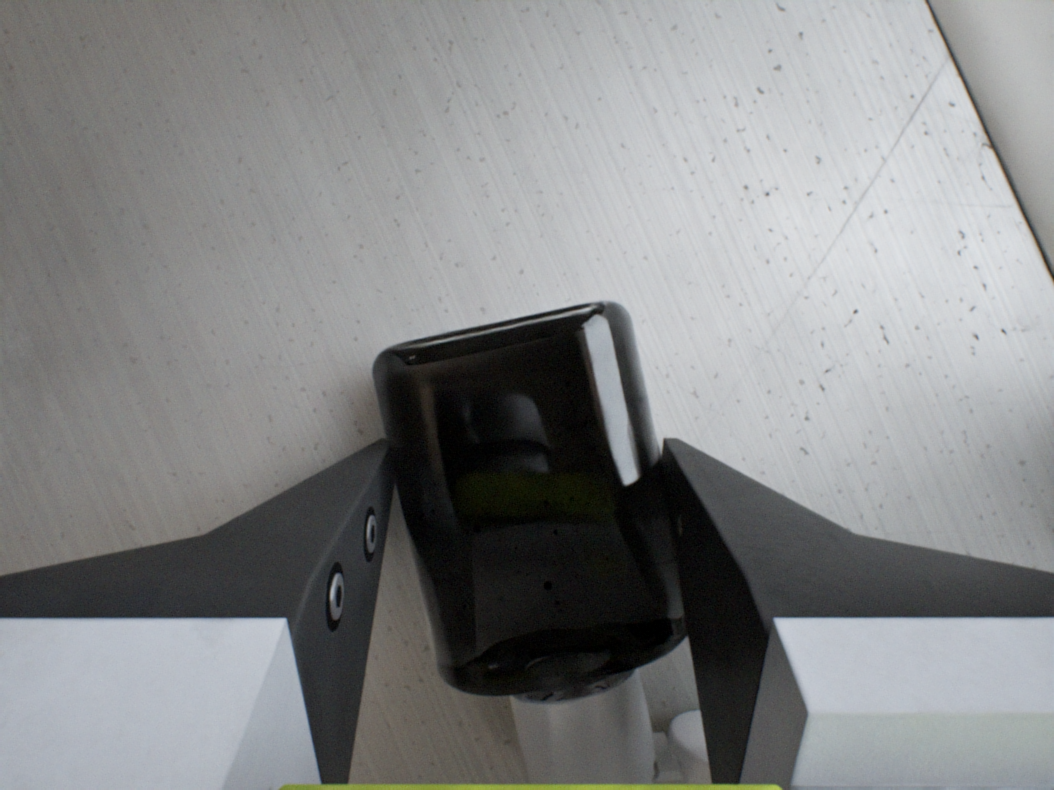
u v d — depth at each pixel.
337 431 0.142
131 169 0.141
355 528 0.106
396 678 0.142
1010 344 0.141
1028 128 0.140
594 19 0.141
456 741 0.142
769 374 0.142
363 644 0.111
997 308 0.141
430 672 0.142
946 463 0.142
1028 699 0.067
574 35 0.141
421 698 0.142
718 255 0.141
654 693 0.142
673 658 0.142
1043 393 0.142
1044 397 0.142
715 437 0.142
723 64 0.141
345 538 0.100
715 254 0.141
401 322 0.142
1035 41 0.140
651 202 0.141
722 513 0.103
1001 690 0.068
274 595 0.083
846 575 0.085
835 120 0.141
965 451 0.142
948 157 0.141
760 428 0.142
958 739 0.068
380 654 0.142
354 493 0.110
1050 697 0.068
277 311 0.142
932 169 0.141
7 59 0.141
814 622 0.075
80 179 0.141
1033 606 0.081
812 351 0.142
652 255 0.141
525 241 0.141
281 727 0.075
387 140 0.141
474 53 0.141
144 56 0.141
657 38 0.141
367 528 0.113
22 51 0.141
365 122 0.141
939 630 0.074
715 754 0.099
